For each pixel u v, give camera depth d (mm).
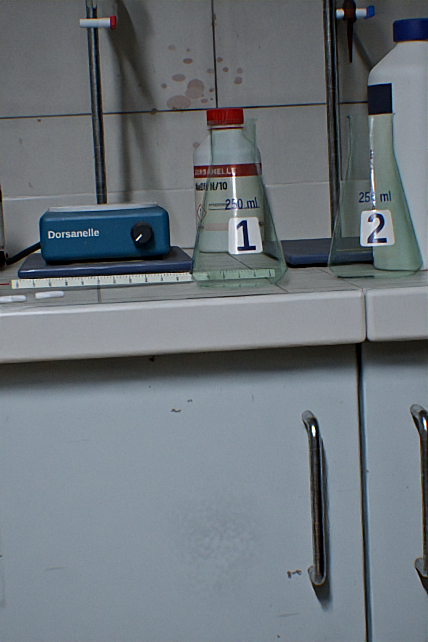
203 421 1157
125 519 1160
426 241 1271
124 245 1365
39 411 1144
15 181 1756
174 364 1149
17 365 1139
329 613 1183
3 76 1741
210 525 1166
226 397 1156
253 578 1174
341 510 1175
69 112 1753
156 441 1155
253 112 1772
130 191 1754
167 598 1170
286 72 1770
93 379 1145
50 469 1150
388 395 1167
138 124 1762
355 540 1178
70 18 1741
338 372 1162
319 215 1775
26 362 1139
